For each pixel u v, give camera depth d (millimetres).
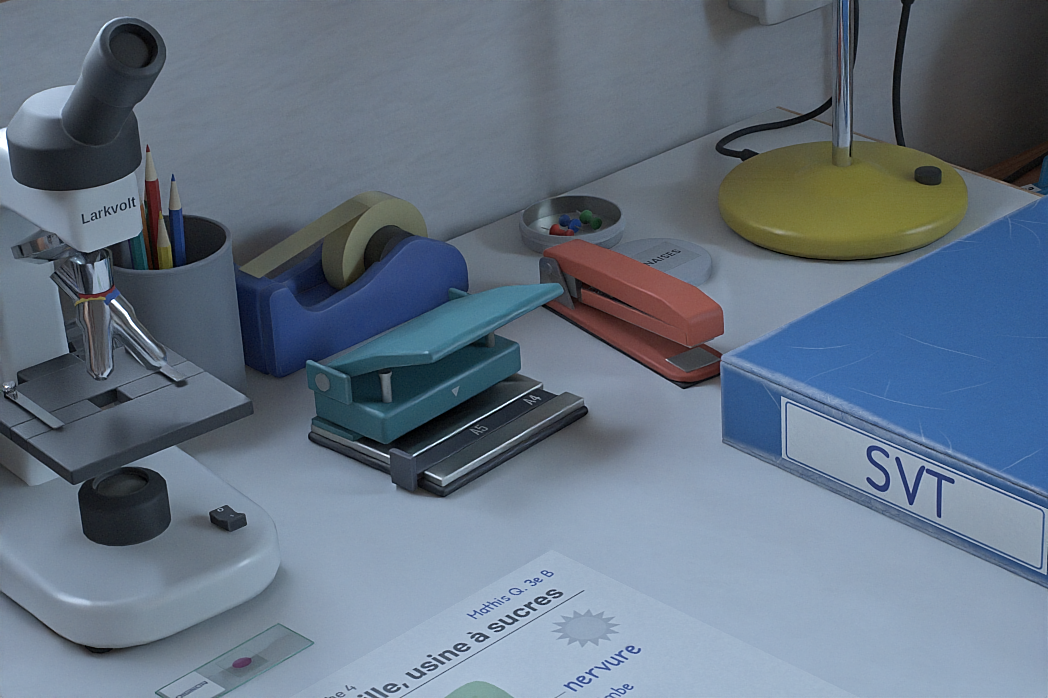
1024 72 2036
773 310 1536
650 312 1468
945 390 1328
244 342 1498
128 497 1272
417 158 1637
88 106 1151
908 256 1592
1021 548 1257
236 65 1519
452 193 1666
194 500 1312
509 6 1649
